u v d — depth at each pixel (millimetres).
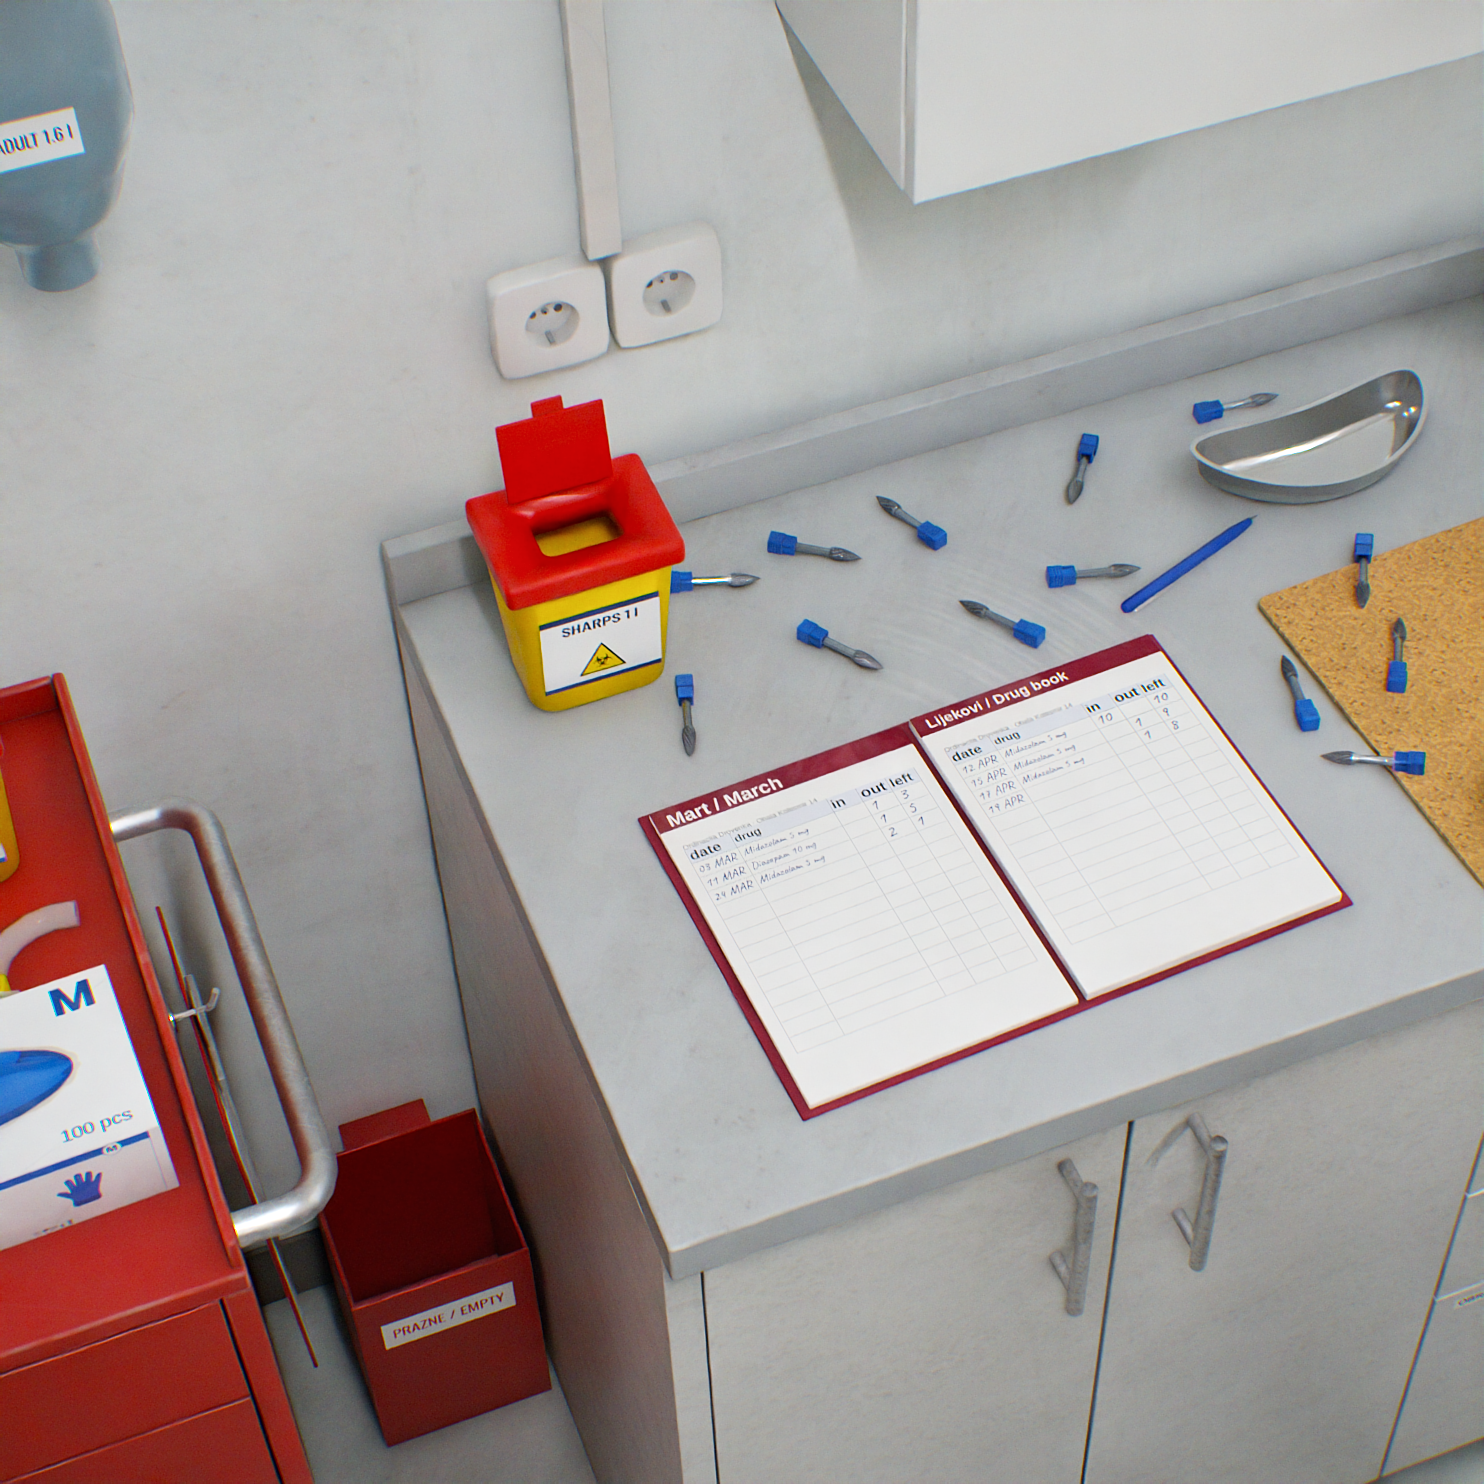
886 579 2070
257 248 1840
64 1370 1626
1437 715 1967
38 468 1902
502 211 1892
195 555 2009
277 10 1720
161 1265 1628
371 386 1958
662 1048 1804
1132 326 2199
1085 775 1930
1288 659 2001
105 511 1950
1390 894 1872
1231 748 1943
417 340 1944
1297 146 2125
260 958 1834
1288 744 1959
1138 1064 1789
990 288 2112
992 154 1706
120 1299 1615
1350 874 1884
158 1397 1683
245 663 2104
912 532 2101
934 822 1910
